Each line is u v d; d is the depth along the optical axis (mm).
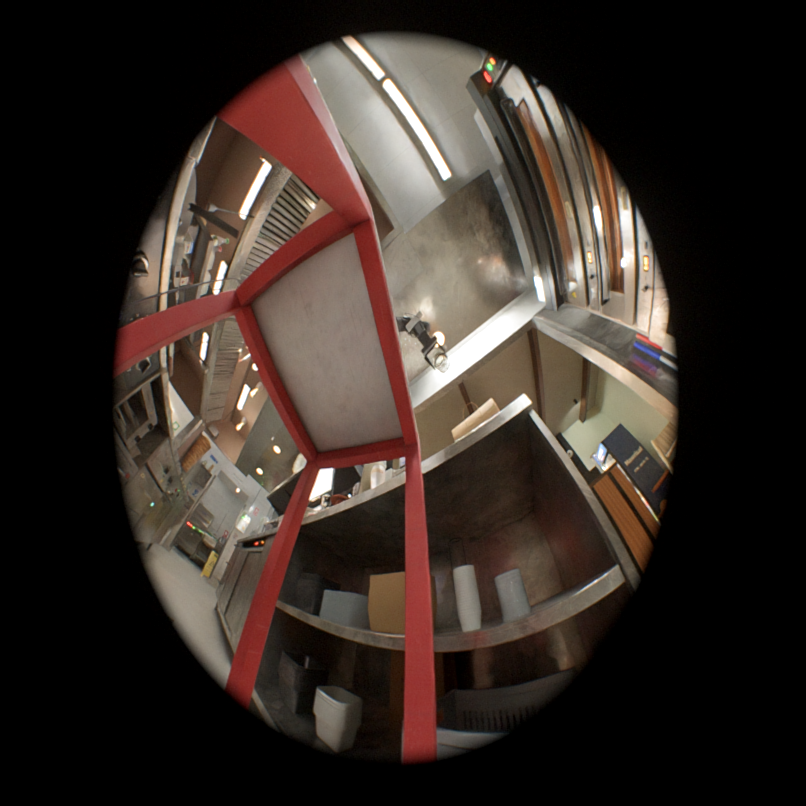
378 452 418
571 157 325
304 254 228
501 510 618
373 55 613
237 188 1075
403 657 430
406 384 339
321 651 539
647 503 865
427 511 603
